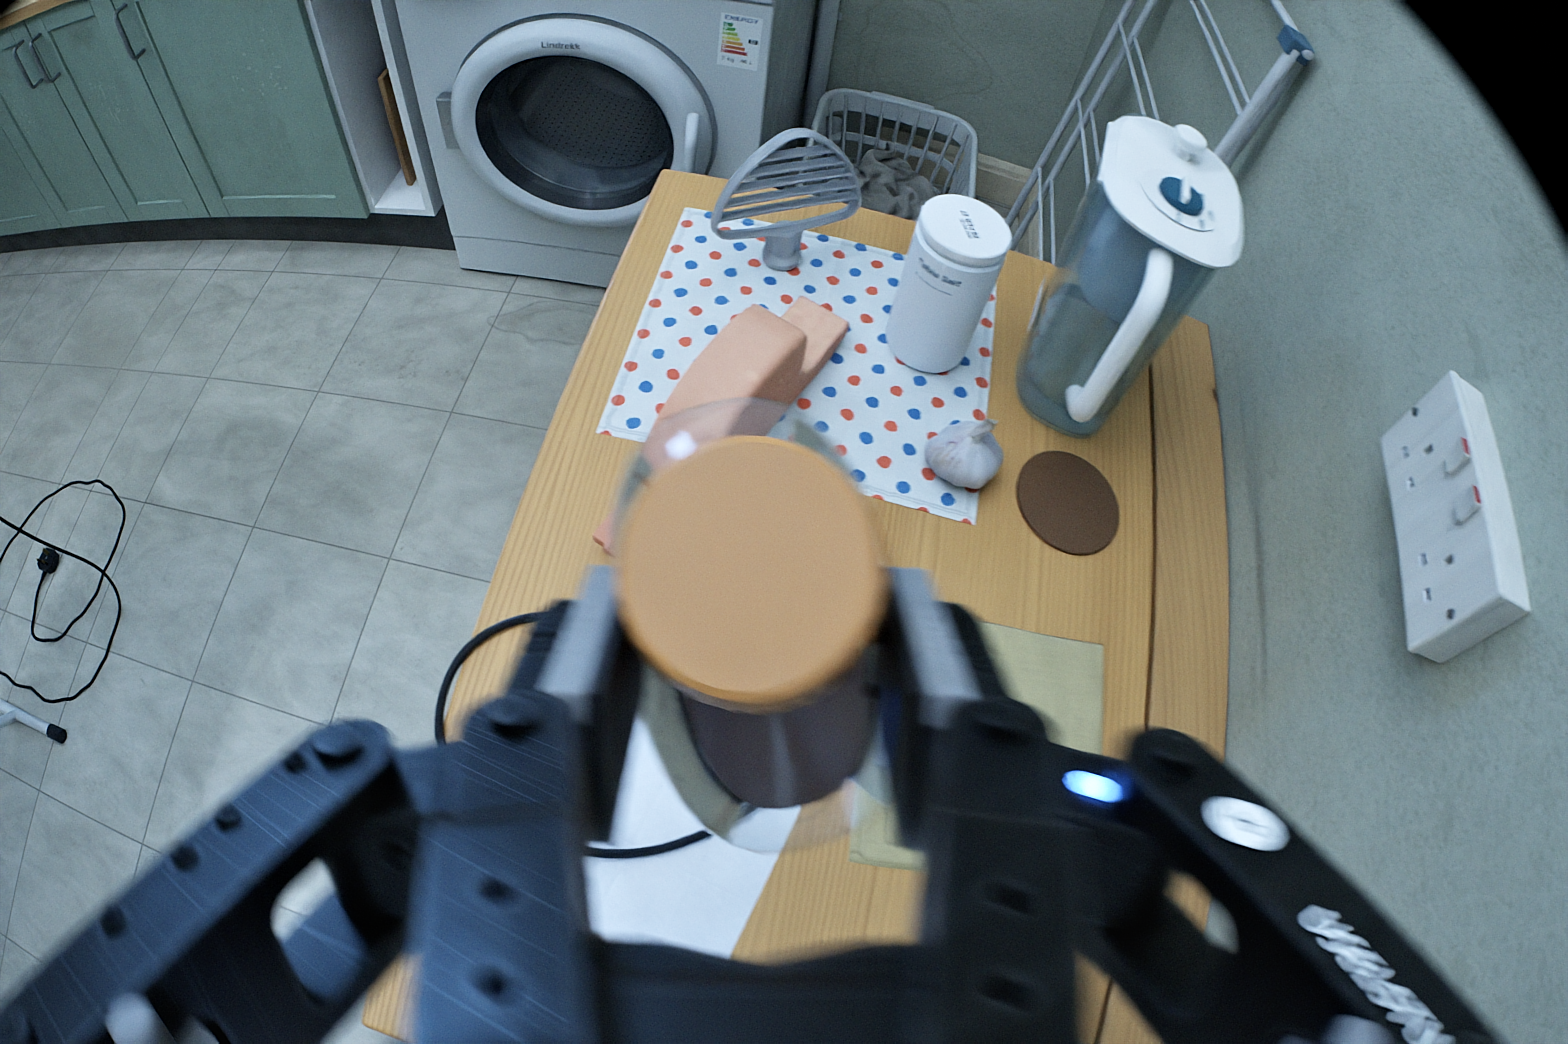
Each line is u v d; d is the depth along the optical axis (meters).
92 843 1.271
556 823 0.069
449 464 1.512
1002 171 1.697
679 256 0.738
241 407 1.549
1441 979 0.051
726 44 1.023
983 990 0.054
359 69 1.237
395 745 1.354
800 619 0.103
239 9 0.986
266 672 1.383
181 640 1.395
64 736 1.320
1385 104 0.389
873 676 0.132
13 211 1.494
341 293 1.641
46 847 1.261
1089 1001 0.052
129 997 0.056
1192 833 0.072
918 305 0.634
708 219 0.755
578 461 0.668
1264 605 0.596
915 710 0.096
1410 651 0.364
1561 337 0.246
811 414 0.687
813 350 0.677
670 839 0.583
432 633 1.414
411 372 1.574
